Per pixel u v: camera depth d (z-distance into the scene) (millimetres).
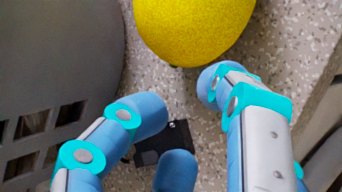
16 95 277
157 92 366
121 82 386
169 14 271
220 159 338
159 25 277
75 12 314
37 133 319
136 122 166
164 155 195
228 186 110
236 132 119
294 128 310
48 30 287
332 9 284
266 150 111
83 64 328
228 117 130
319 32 290
